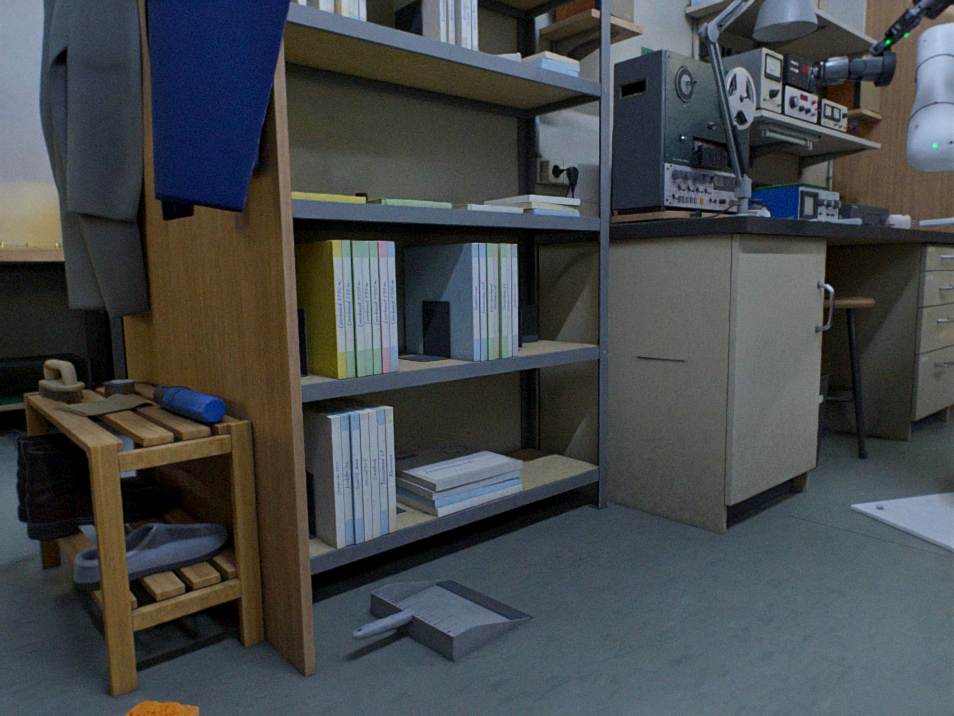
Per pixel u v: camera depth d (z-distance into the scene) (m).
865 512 1.852
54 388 1.456
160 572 1.235
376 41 1.346
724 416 1.697
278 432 1.139
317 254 1.376
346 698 1.093
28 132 3.385
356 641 1.263
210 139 1.000
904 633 1.256
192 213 1.129
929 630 1.265
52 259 2.944
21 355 3.444
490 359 1.618
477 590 1.457
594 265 1.962
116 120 1.549
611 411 1.966
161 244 1.519
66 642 1.278
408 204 1.477
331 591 1.465
